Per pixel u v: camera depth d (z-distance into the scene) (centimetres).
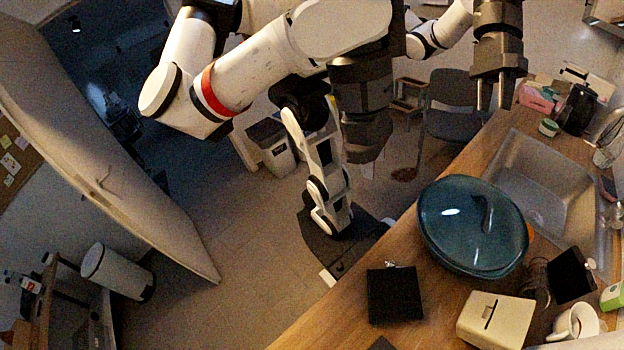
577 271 26.1
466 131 139.6
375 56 20.0
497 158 56.3
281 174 189.3
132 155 159.0
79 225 85.4
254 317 118.3
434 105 217.0
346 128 28.4
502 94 25.0
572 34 75.9
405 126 229.5
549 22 82.6
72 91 46.7
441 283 37.0
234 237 156.9
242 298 126.2
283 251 145.9
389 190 171.5
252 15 28.6
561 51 90.7
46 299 43.7
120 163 83.2
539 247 38.3
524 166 69.8
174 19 77.4
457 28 32.2
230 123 26.3
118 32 179.5
